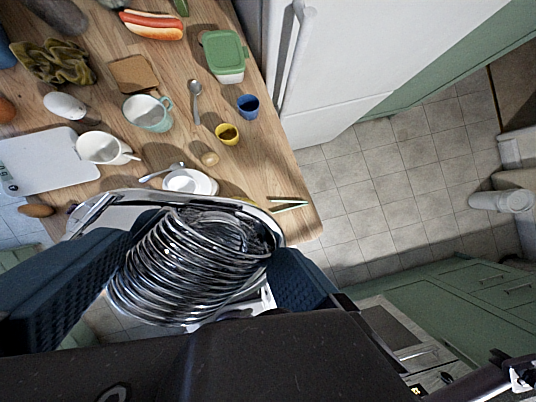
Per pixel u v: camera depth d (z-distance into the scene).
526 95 1.391
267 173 0.421
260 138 0.410
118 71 0.362
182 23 0.370
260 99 0.400
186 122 0.394
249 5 0.321
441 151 1.395
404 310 1.054
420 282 1.260
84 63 0.344
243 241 0.112
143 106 0.355
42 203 0.393
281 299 0.091
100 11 0.357
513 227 1.528
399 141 1.360
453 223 1.480
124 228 0.089
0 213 1.214
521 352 0.719
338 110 0.715
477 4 0.344
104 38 0.363
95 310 1.345
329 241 1.418
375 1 0.284
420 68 0.541
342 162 1.347
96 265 0.054
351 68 0.450
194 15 0.370
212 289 0.080
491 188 1.467
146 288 0.071
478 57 0.695
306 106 0.604
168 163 0.402
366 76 0.507
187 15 0.365
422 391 0.650
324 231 1.404
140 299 0.070
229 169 0.414
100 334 1.371
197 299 0.075
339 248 1.431
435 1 0.313
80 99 0.373
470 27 0.408
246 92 0.396
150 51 0.372
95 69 0.369
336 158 1.340
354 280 1.477
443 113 1.359
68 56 0.353
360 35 0.348
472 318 0.909
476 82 1.348
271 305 0.661
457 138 1.392
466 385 0.228
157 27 0.345
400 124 1.344
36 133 0.359
